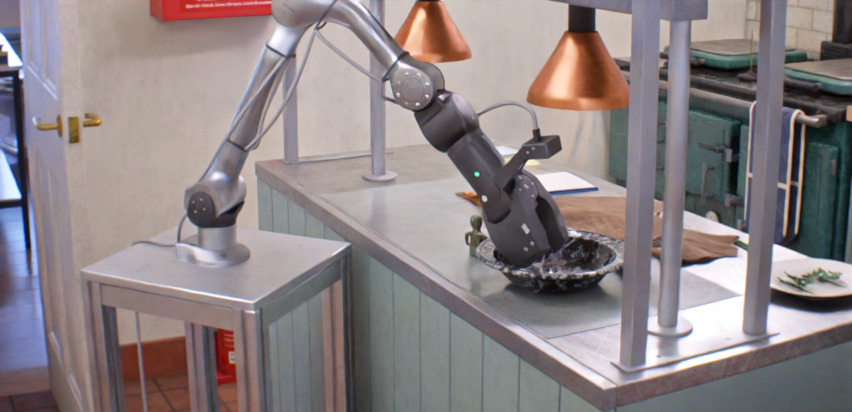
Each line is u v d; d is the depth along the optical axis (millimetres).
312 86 3631
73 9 2486
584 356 1442
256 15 3334
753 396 1468
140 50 3356
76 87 2513
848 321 1539
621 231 1925
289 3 1759
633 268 1376
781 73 1441
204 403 2117
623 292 1397
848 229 3215
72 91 2510
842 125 3177
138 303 1777
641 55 1335
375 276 1937
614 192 2240
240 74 3514
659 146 3864
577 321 1562
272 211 2406
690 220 2046
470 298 1654
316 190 2242
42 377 3443
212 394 2136
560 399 1444
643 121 1347
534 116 1643
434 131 1743
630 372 1386
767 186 1457
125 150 3376
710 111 3694
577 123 4122
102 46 3300
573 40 1647
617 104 1625
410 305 1821
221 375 3470
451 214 2084
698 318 1568
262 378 1724
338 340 1986
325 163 2463
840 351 1537
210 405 2125
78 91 2517
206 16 3263
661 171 3863
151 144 3412
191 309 1740
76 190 2544
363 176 2334
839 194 3203
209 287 1750
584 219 2004
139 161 3401
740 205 3457
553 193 2227
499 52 3930
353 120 3714
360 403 2048
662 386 1387
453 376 1704
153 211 3443
